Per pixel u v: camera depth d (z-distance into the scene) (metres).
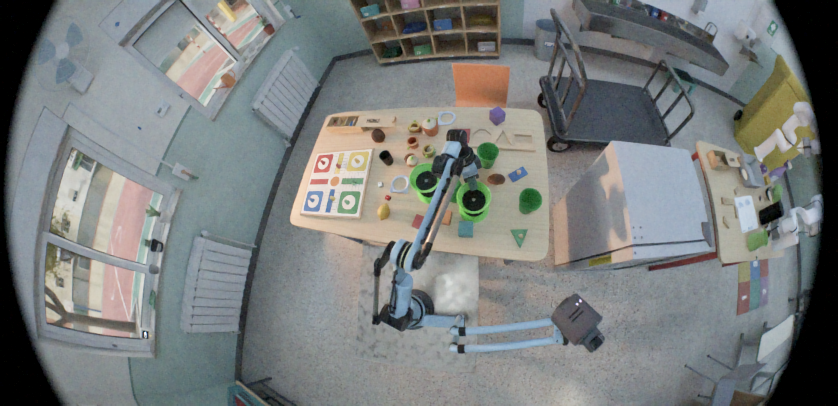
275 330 1.611
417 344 0.775
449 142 0.611
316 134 2.291
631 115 1.195
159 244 0.987
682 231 0.466
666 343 0.797
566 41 1.830
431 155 0.989
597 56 1.782
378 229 0.938
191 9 0.897
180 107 1.068
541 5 1.556
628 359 0.886
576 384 0.954
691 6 0.615
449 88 2.050
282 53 1.913
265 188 2.017
